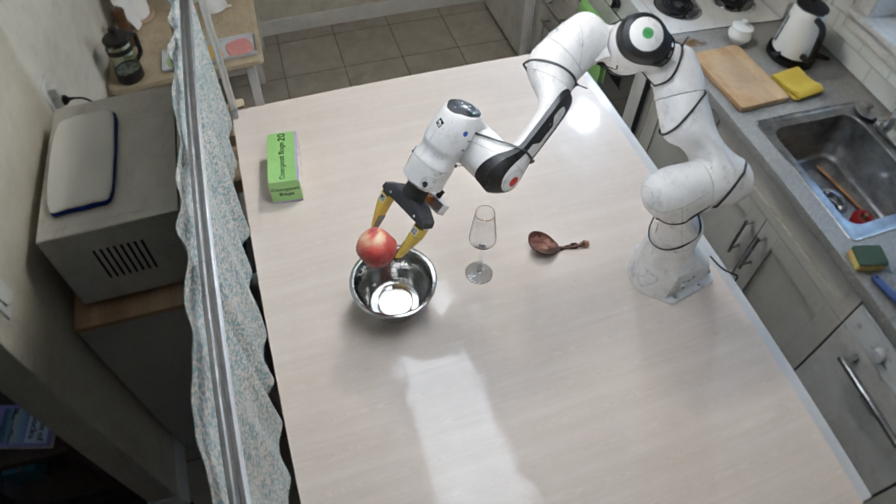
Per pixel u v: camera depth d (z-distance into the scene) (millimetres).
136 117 1526
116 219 1327
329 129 1857
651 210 1280
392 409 1340
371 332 1452
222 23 2452
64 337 1425
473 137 1248
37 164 1478
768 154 1851
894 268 1602
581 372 1404
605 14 2531
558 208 1695
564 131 1879
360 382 1376
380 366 1401
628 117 2561
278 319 1465
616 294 1533
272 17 3571
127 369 1671
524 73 2042
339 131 1853
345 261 1571
